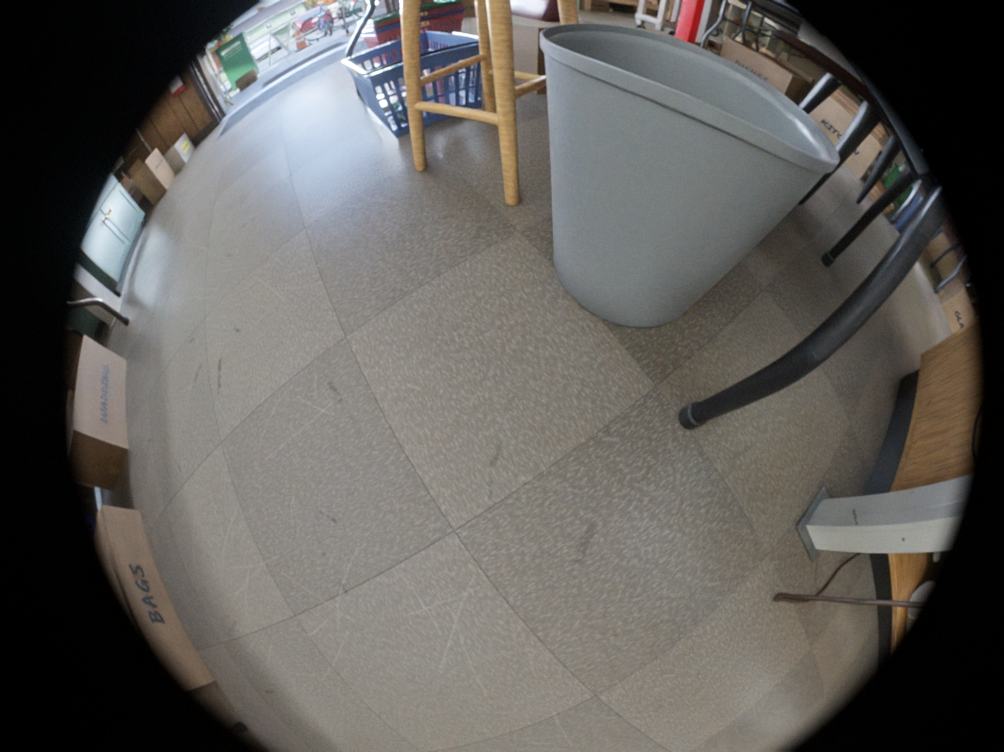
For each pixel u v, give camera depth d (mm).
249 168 625
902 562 177
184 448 365
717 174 153
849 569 284
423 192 505
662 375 399
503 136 369
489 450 373
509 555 337
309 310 436
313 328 426
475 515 351
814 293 446
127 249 545
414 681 277
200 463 358
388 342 416
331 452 372
